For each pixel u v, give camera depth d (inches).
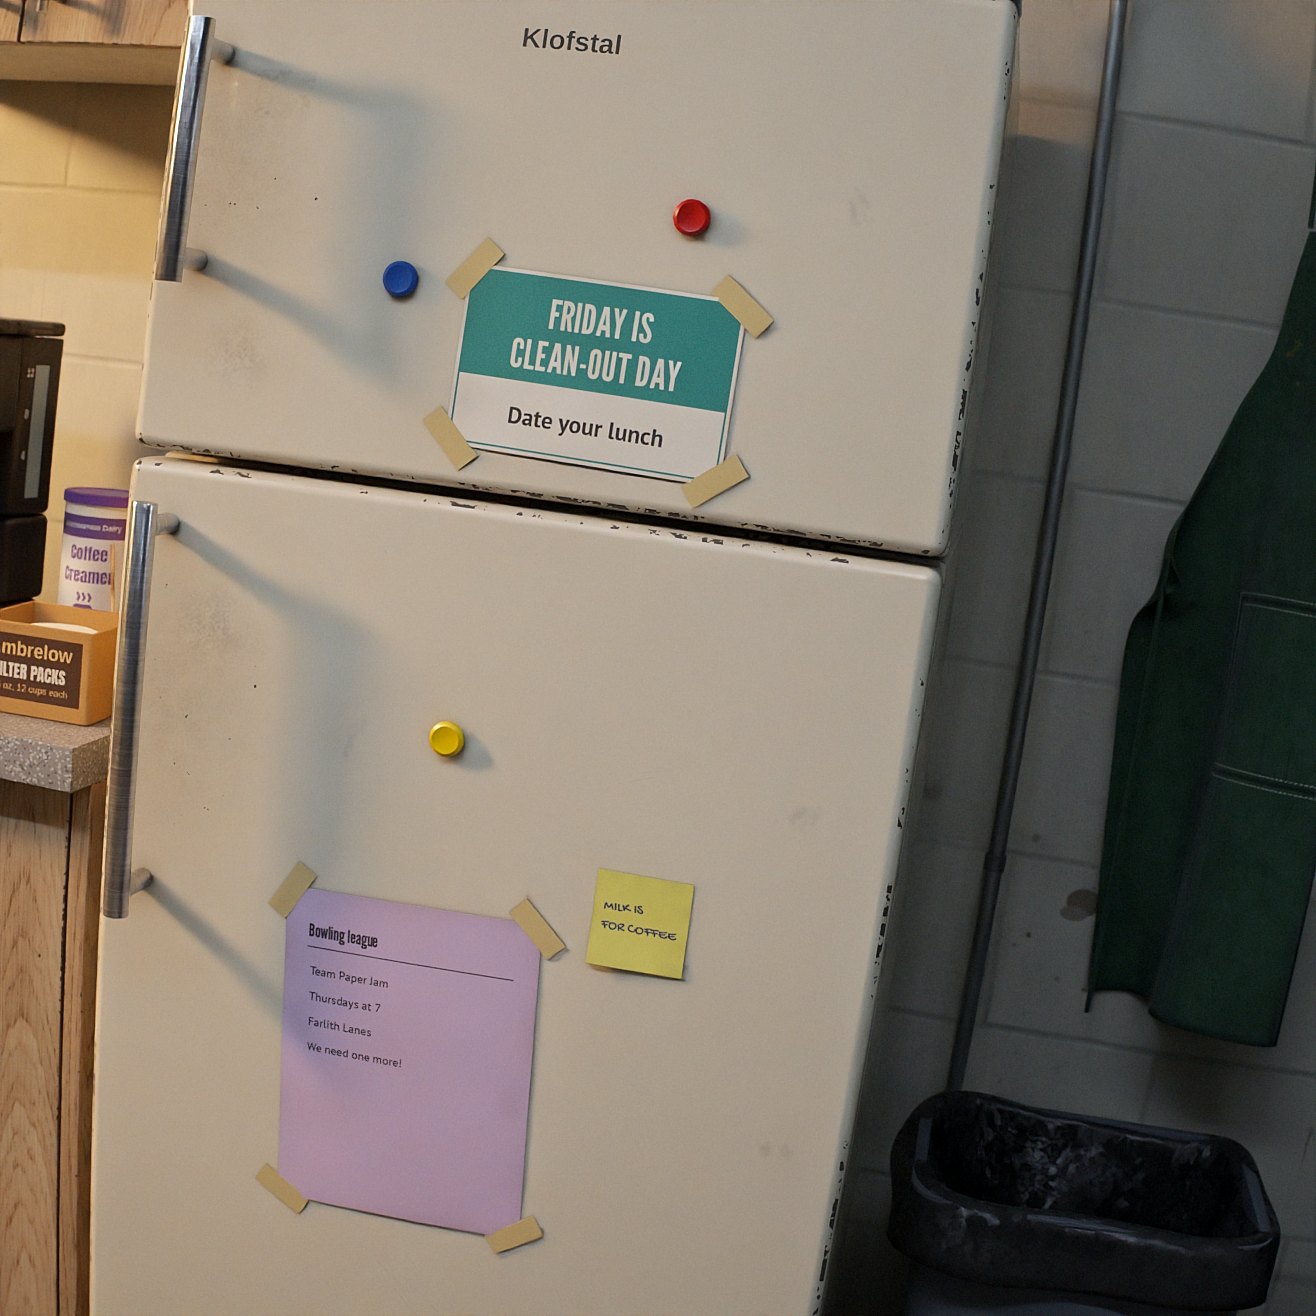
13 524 74.29
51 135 81.69
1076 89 73.04
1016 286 74.75
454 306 53.99
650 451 53.45
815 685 53.64
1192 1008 71.60
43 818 61.65
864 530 52.72
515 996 56.74
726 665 54.04
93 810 61.48
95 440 83.41
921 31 50.29
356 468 55.36
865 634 53.15
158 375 56.07
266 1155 59.36
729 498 53.31
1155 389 74.29
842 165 51.29
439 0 52.70
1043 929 78.45
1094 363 74.61
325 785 56.96
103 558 70.57
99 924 59.48
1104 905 75.50
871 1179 81.56
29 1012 62.94
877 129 50.95
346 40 53.40
